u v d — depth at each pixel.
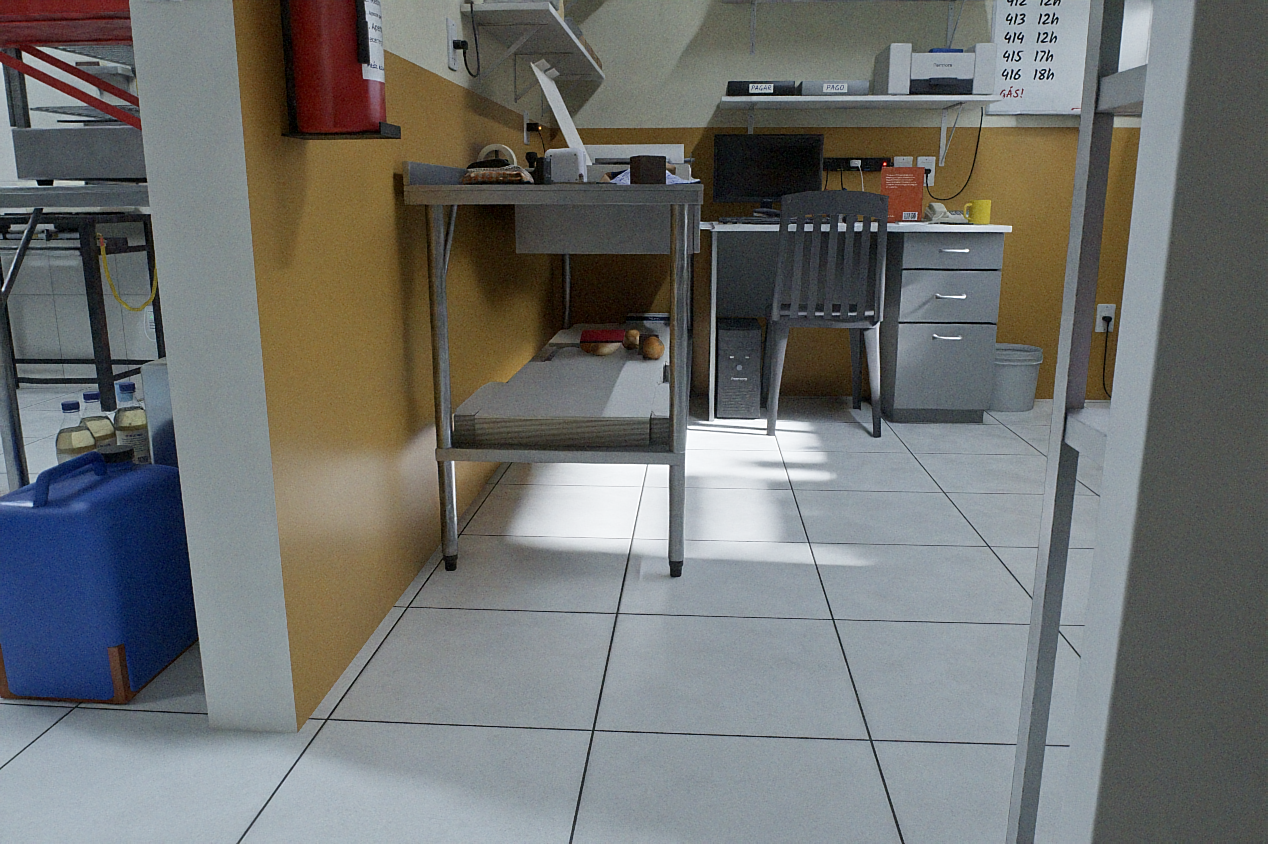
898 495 2.760
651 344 2.926
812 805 1.341
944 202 3.944
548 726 1.547
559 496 2.755
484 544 2.370
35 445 3.331
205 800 1.349
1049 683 1.028
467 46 2.391
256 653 1.496
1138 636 0.347
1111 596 0.355
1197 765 0.357
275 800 1.350
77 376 4.389
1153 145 0.326
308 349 1.550
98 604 1.560
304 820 1.307
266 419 1.406
